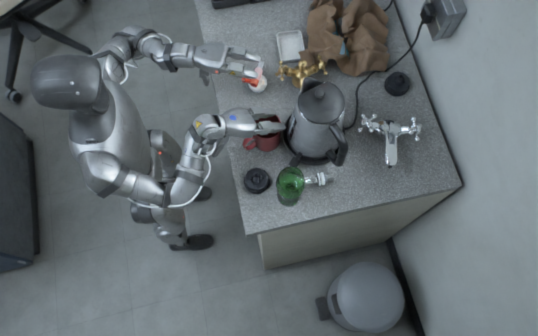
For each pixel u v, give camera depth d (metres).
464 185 1.297
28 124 2.306
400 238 1.935
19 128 2.151
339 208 1.249
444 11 1.118
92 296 2.044
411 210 1.477
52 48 2.447
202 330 2.001
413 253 1.823
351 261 2.105
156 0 2.558
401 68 1.394
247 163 1.288
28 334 1.995
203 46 1.213
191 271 2.081
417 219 1.697
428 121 1.338
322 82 1.136
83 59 0.934
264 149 1.284
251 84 1.297
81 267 2.083
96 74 0.934
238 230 2.144
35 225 2.112
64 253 2.103
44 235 2.129
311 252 1.889
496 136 1.100
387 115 1.343
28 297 2.042
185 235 1.864
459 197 1.342
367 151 1.305
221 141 1.148
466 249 1.375
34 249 2.057
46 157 2.251
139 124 1.192
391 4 1.391
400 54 1.410
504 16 0.989
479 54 1.099
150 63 2.430
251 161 1.290
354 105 1.352
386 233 1.868
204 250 2.112
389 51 1.413
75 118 1.053
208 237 2.111
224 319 2.016
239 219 2.161
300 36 1.419
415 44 1.411
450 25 1.150
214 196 2.197
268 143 1.240
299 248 1.701
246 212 1.241
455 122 1.270
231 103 1.349
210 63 1.189
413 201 1.337
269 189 1.264
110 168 1.055
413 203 1.367
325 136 1.154
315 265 2.096
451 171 1.288
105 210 2.169
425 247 1.685
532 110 0.962
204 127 1.067
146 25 2.505
